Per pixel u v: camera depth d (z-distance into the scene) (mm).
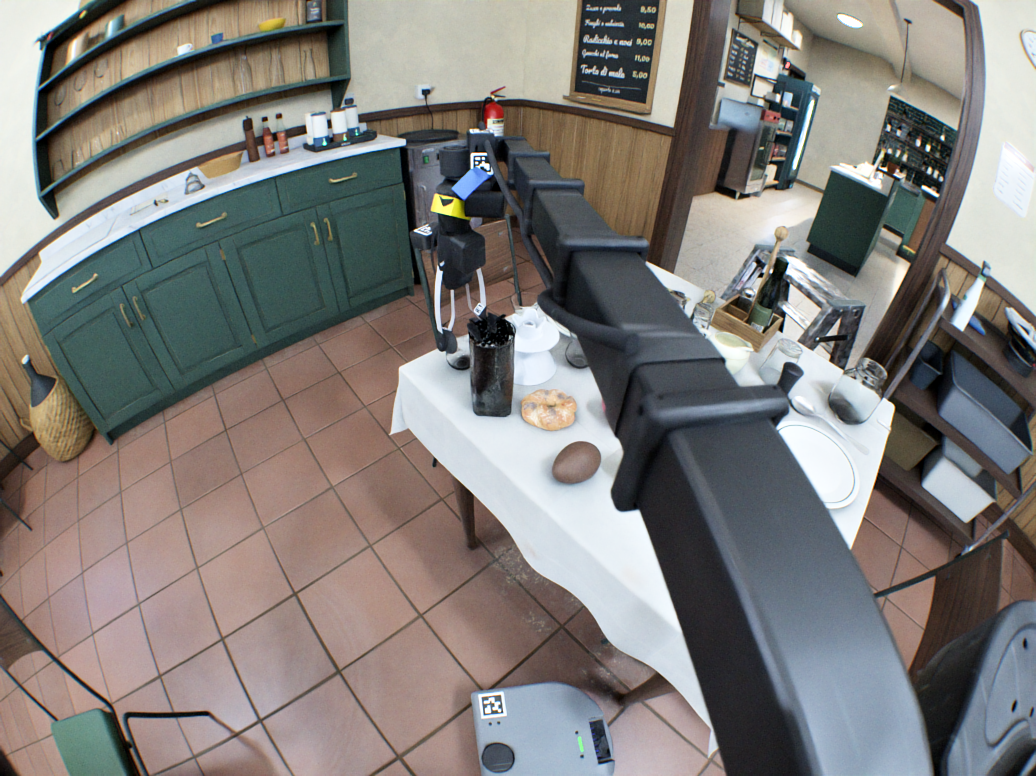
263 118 1485
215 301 1551
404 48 1813
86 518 1137
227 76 1288
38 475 1196
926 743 52
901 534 1355
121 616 918
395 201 1933
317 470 1479
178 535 1197
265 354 1929
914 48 2509
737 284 1460
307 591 1145
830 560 97
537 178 323
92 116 848
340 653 1023
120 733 408
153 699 760
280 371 1867
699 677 109
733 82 4022
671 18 1554
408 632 1096
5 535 866
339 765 790
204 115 1332
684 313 186
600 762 782
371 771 795
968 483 1145
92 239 1024
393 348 2033
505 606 1180
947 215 1115
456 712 944
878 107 4615
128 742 408
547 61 2230
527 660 1065
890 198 3015
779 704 72
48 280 857
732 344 827
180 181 1421
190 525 1235
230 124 1467
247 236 1505
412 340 2084
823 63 4889
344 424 1655
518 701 855
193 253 1361
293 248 1700
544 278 292
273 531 1276
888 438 1433
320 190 1626
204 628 986
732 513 108
